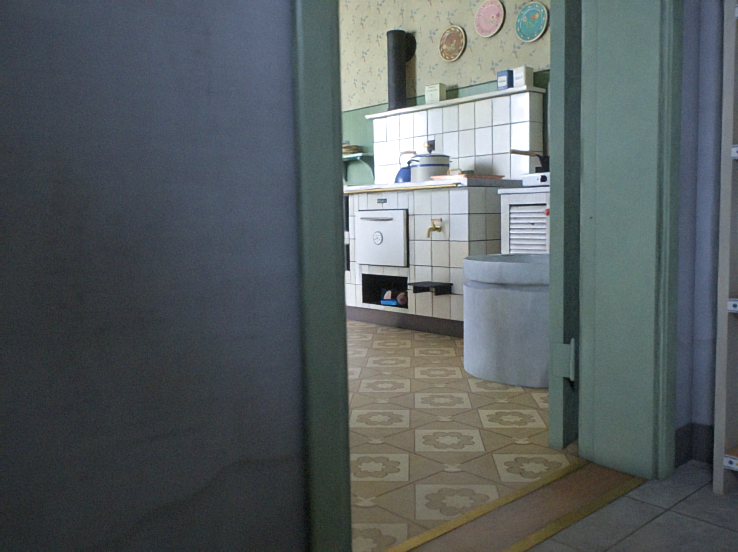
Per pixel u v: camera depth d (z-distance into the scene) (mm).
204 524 841
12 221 680
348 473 996
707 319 1733
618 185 1657
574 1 1798
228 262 844
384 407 2322
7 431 687
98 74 728
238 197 849
